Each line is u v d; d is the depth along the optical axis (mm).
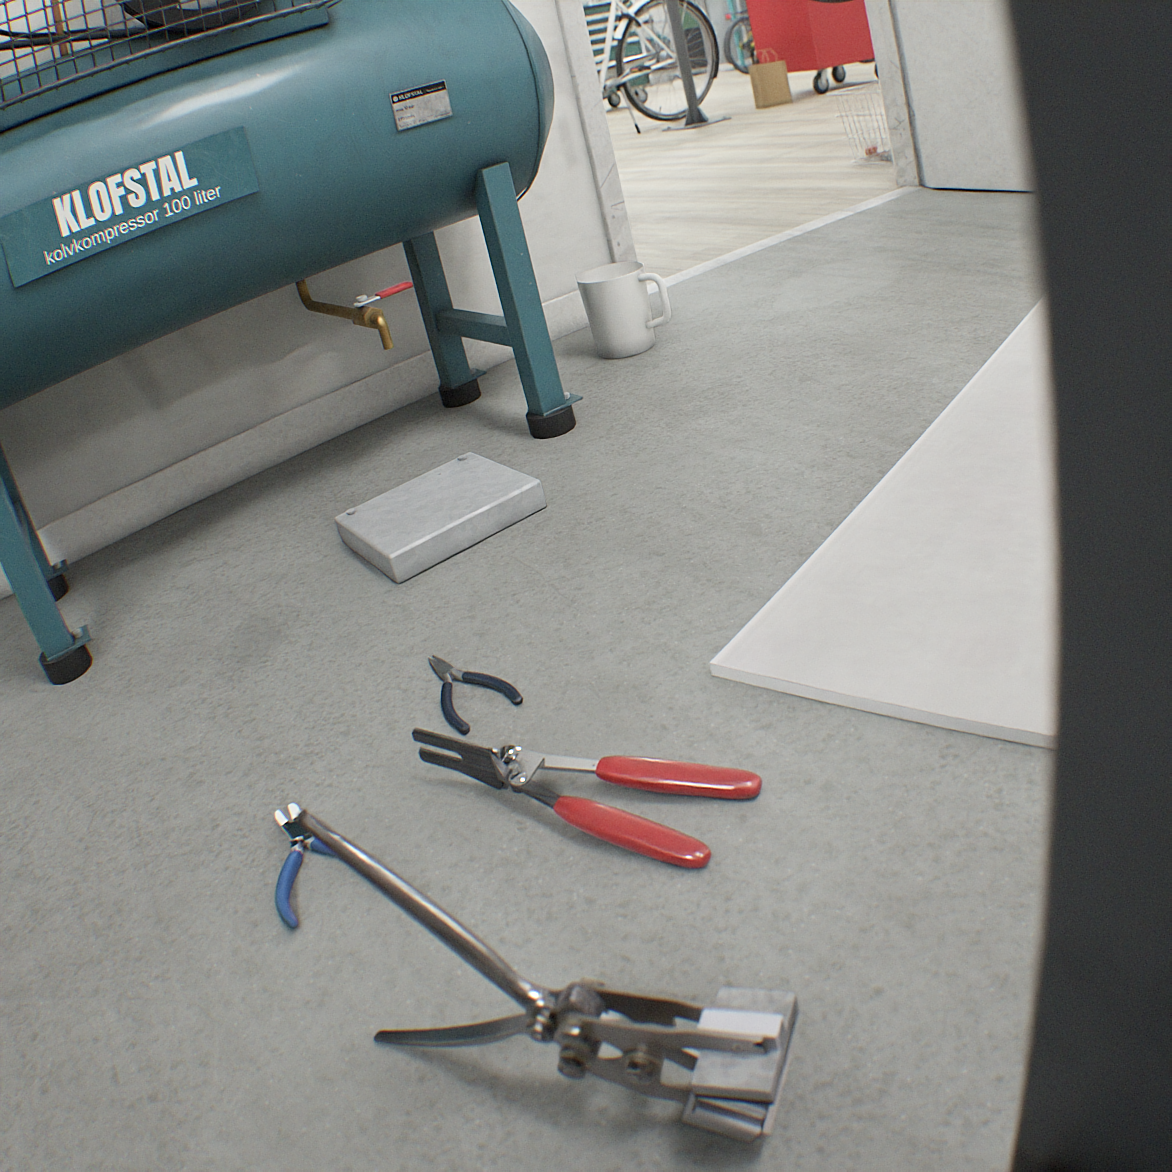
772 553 961
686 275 2011
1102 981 156
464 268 1651
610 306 1566
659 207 2831
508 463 1300
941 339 1402
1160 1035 148
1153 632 124
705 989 515
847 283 1750
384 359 1588
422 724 809
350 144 1080
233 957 576
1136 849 139
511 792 711
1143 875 140
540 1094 459
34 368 937
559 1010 417
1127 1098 162
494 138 1210
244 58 1012
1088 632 133
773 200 2599
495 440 1386
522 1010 519
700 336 1630
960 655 735
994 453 1024
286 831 687
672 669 820
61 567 1194
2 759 833
